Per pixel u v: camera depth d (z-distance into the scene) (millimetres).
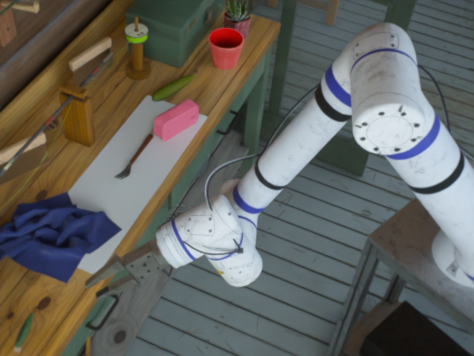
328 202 2935
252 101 2607
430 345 2237
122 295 2299
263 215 2865
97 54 2110
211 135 2143
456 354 2222
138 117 2059
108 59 1965
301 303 2600
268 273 2682
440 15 3889
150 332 2480
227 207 1504
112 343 2182
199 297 2589
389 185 3017
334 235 2821
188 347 2451
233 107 2266
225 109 2141
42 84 2065
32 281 1670
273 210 2886
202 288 2614
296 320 2550
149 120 2053
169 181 1906
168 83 2171
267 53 2432
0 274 1677
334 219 2876
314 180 3013
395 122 1166
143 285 2329
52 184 1872
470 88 3487
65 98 1862
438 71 3566
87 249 1704
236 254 1558
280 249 2757
